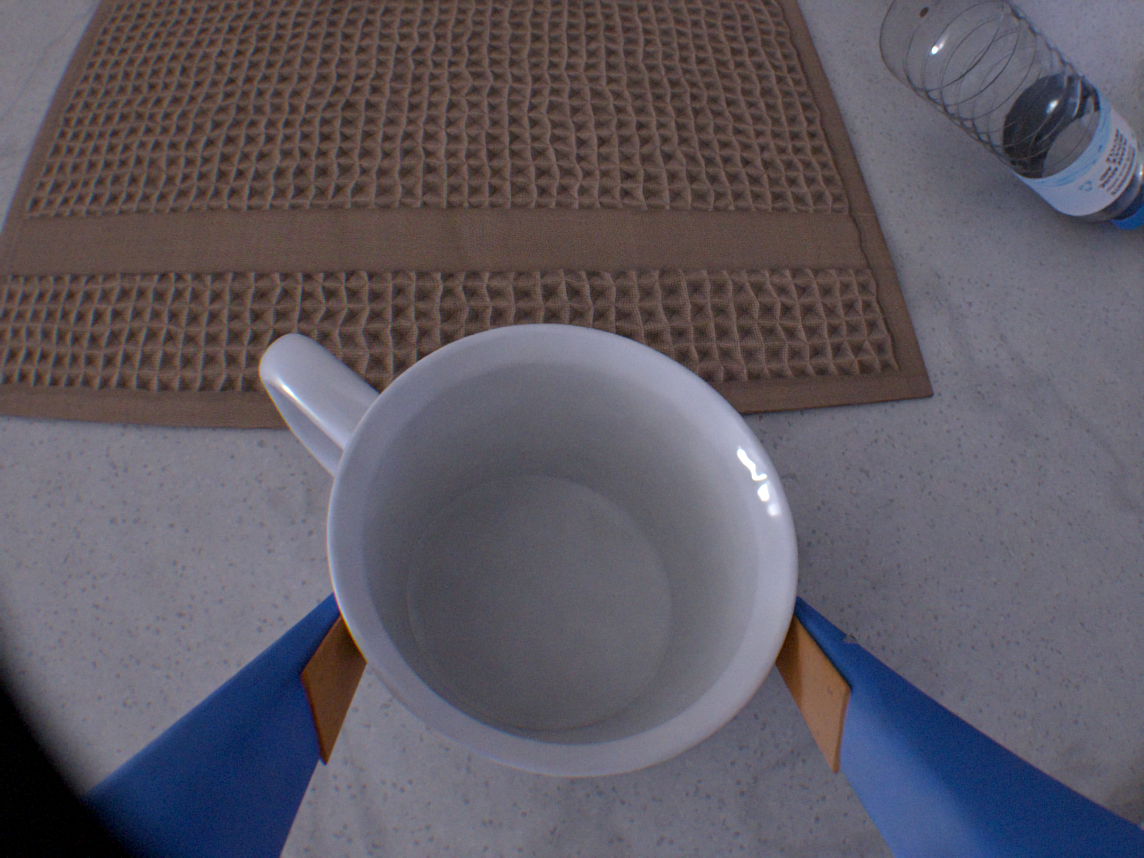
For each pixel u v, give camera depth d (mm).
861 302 286
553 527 205
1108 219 369
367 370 216
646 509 198
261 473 189
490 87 289
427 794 157
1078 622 241
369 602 111
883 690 100
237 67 257
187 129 235
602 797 172
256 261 220
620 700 183
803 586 224
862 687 102
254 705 72
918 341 288
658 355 149
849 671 108
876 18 397
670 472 172
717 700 119
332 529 111
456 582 187
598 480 203
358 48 280
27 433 159
